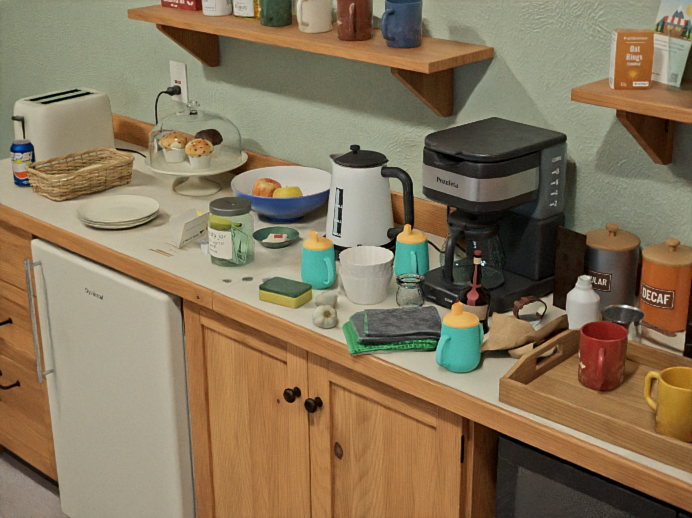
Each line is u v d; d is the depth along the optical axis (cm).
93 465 300.7
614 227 229.9
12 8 383.7
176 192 307.1
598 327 203.9
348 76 284.3
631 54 210.5
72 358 293.2
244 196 277.6
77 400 297.3
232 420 257.6
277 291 236.9
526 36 244.9
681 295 221.2
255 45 305.0
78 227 283.1
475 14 252.6
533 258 236.1
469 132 232.9
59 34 368.1
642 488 179.4
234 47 311.0
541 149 226.7
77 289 282.3
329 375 228.7
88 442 299.2
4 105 404.0
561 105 243.5
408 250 245.1
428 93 256.0
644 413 192.6
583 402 196.4
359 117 285.3
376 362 214.4
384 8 270.4
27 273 289.1
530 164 225.3
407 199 255.3
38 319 306.1
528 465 205.6
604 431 185.5
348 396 227.8
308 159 302.5
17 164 310.2
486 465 213.9
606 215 242.9
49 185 299.6
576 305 216.1
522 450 205.7
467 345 206.2
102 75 357.5
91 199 303.2
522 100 250.1
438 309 235.3
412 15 247.9
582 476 197.6
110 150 320.9
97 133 331.0
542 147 226.5
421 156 274.7
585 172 243.7
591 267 230.7
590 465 185.4
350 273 234.8
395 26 248.9
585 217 246.7
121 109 355.2
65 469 312.4
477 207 222.2
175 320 261.0
